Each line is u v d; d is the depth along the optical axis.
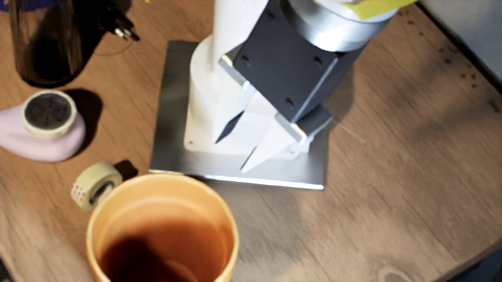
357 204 1.121
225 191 1.118
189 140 1.134
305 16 0.637
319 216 1.108
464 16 1.269
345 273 1.069
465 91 1.230
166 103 1.169
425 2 1.329
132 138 1.150
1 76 1.189
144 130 1.158
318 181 1.121
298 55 0.678
